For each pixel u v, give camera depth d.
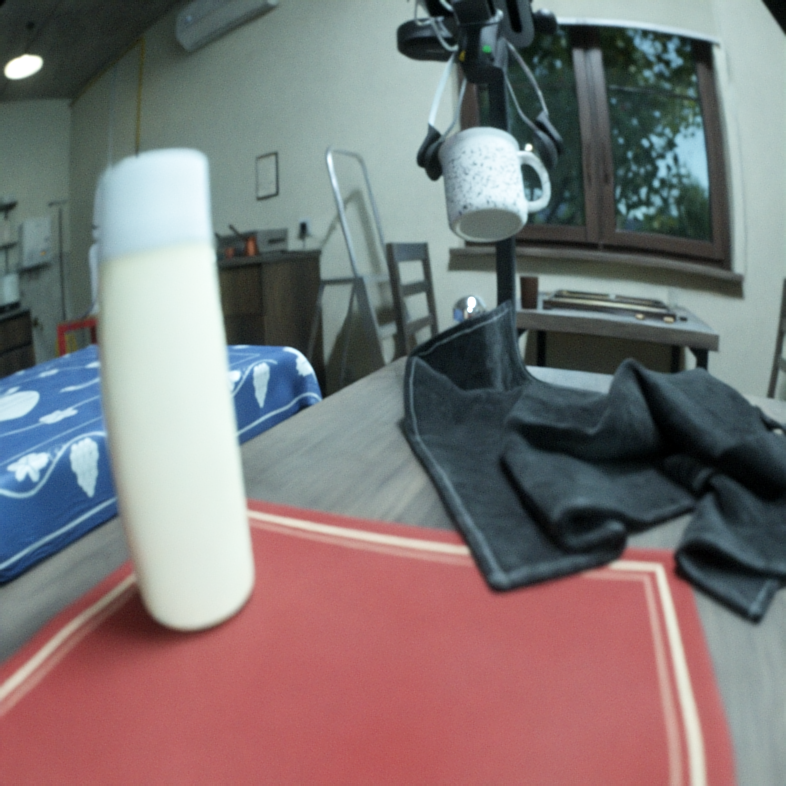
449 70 0.510
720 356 1.716
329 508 0.293
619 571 0.211
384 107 2.199
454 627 0.192
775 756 0.090
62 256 3.915
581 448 0.301
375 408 0.470
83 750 0.120
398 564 0.237
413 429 0.388
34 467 0.368
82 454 0.423
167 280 0.160
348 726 0.148
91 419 0.489
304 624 0.198
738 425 0.305
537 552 0.229
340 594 0.217
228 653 0.179
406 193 2.270
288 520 0.281
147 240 0.154
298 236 2.624
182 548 0.177
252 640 0.188
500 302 0.940
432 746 0.138
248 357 0.739
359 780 0.127
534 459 0.297
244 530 0.206
